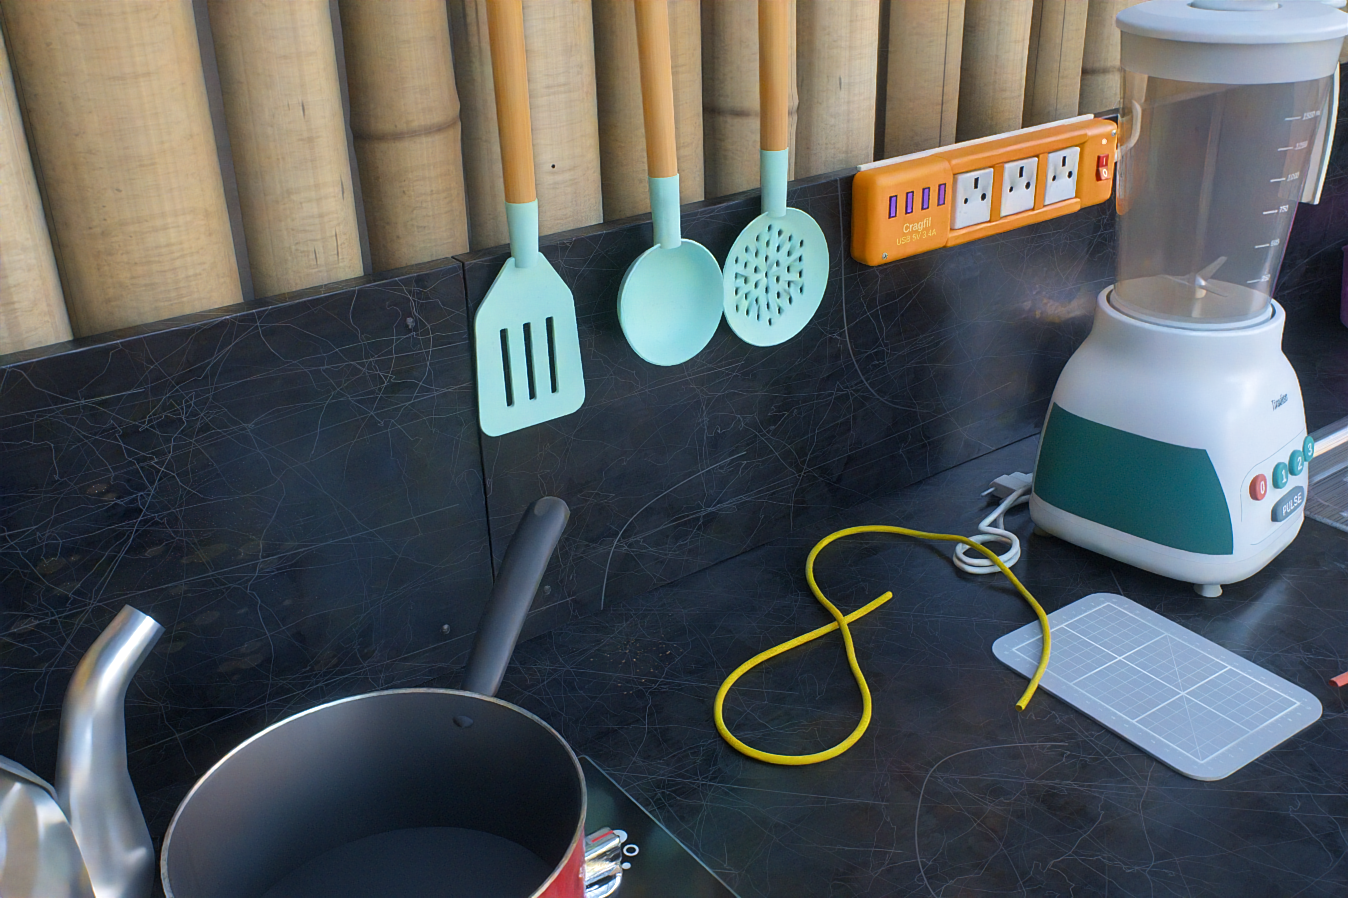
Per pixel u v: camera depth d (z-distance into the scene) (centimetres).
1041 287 117.3
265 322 75.4
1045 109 116.9
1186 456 94.5
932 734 84.3
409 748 68.3
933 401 113.5
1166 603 97.4
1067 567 102.3
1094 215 118.4
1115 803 78.1
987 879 72.8
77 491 72.2
